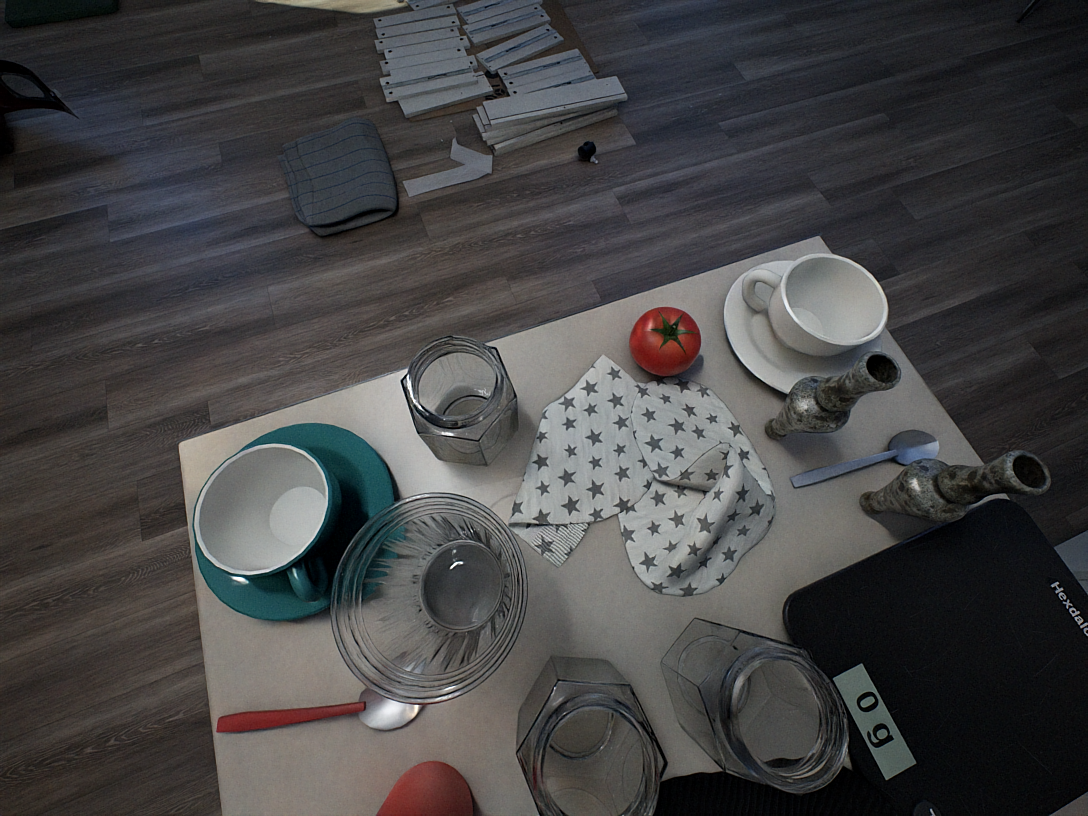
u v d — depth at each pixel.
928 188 1.722
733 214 1.643
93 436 1.279
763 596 0.346
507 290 1.496
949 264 1.599
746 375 0.411
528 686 0.320
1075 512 1.303
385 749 0.304
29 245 1.491
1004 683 0.315
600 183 1.672
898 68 1.960
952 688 0.313
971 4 2.141
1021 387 1.439
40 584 1.144
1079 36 2.084
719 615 0.341
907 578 0.337
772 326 0.397
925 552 0.345
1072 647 0.325
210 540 0.297
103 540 1.185
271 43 1.873
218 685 0.314
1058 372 1.462
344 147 1.624
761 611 0.343
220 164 1.640
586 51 1.919
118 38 1.851
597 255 1.559
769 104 1.852
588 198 1.645
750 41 1.988
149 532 1.196
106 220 1.537
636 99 1.835
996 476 0.260
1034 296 1.564
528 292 1.497
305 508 0.347
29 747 1.027
